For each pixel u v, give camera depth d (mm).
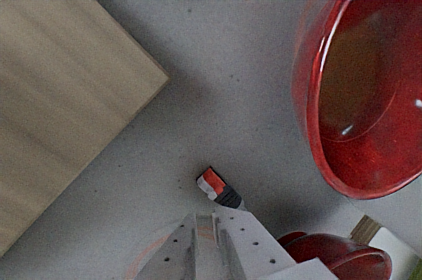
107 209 121
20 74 78
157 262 69
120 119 95
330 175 87
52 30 77
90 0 78
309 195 172
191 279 77
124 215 125
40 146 88
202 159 129
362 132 131
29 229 110
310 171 163
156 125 114
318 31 73
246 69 120
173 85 110
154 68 93
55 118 87
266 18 114
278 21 116
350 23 109
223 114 124
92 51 84
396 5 103
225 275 172
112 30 83
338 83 123
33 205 95
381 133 129
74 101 87
